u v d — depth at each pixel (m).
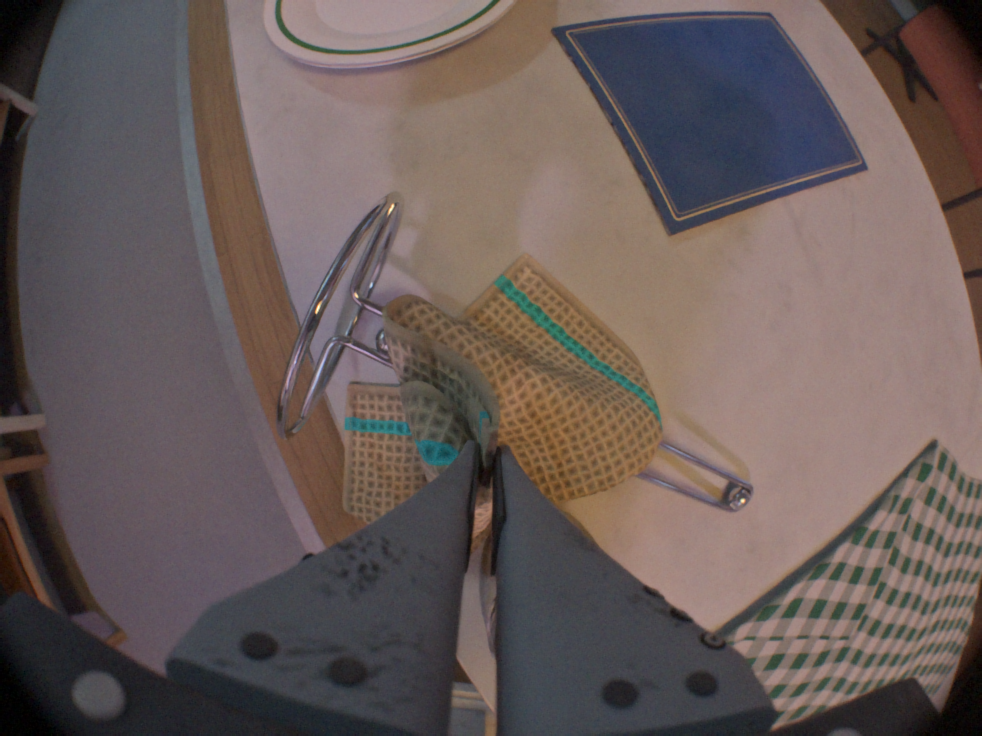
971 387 0.315
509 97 0.313
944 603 0.308
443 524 0.081
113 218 1.044
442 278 0.309
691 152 0.308
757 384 0.311
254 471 1.035
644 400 0.278
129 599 1.015
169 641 1.014
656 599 0.060
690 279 0.312
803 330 0.312
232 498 1.032
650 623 0.053
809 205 0.315
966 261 1.085
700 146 0.309
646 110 0.309
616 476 0.253
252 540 1.031
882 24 1.113
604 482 0.256
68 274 1.037
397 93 0.312
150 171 1.048
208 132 1.053
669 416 0.309
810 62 0.320
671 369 0.310
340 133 0.311
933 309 0.316
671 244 0.312
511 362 0.248
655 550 0.307
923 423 0.313
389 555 0.066
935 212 0.319
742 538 0.308
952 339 0.316
